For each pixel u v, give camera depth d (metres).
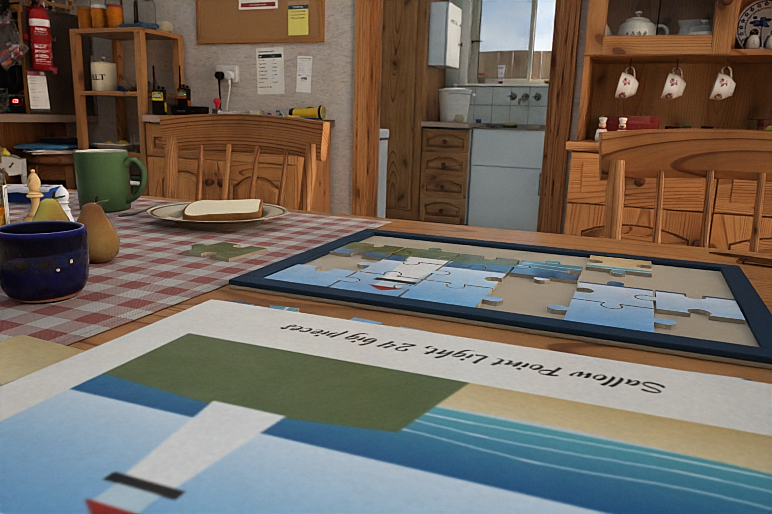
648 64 2.322
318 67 2.854
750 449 0.235
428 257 0.715
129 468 0.210
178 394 0.267
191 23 3.060
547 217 2.580
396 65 4.930
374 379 0.288
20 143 3.239
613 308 0.539
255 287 0.581
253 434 0.235
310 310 0.534
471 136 4.879
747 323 0.521
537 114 5.143
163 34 2.942
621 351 0.459
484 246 0.805
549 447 0.232
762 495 0.206
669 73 2.114
